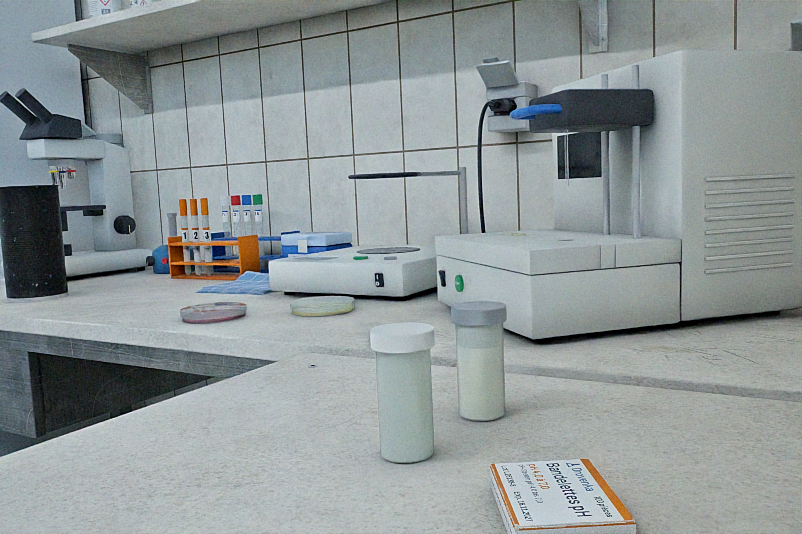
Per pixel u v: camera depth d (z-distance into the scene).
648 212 0.815
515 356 0.692
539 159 1.277
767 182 0.791
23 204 1.220
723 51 0.761
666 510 0.359
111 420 0.546
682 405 0.522
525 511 0.333
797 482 0.384
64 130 1.551
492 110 1.208
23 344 1.141
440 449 0.455
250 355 0.839
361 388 0.604
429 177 1.395
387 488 0.400
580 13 1.211
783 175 0.795
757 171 0.786
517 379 0.611
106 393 1.295
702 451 0.433
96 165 1.669
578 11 1.212
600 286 0.740
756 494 0.372
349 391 0.597
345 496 0.392
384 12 1.405
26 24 1.721
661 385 0.600
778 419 0.483
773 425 0.472
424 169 1.399
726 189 0.776
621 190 0.861
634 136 0.791
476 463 0.430
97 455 0.472
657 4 1.147
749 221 0.788
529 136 1.282
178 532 0.358
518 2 1.264
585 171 0.934
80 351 1.065
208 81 1.665
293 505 0.383
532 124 0.823
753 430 0.465
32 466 0.457
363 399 0.572
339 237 1.409
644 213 0.822
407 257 1.110
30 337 1.128
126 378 1.331
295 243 1.421
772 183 0.793
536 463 0.390
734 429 0.468
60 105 1.800
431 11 1.352
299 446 0.472
